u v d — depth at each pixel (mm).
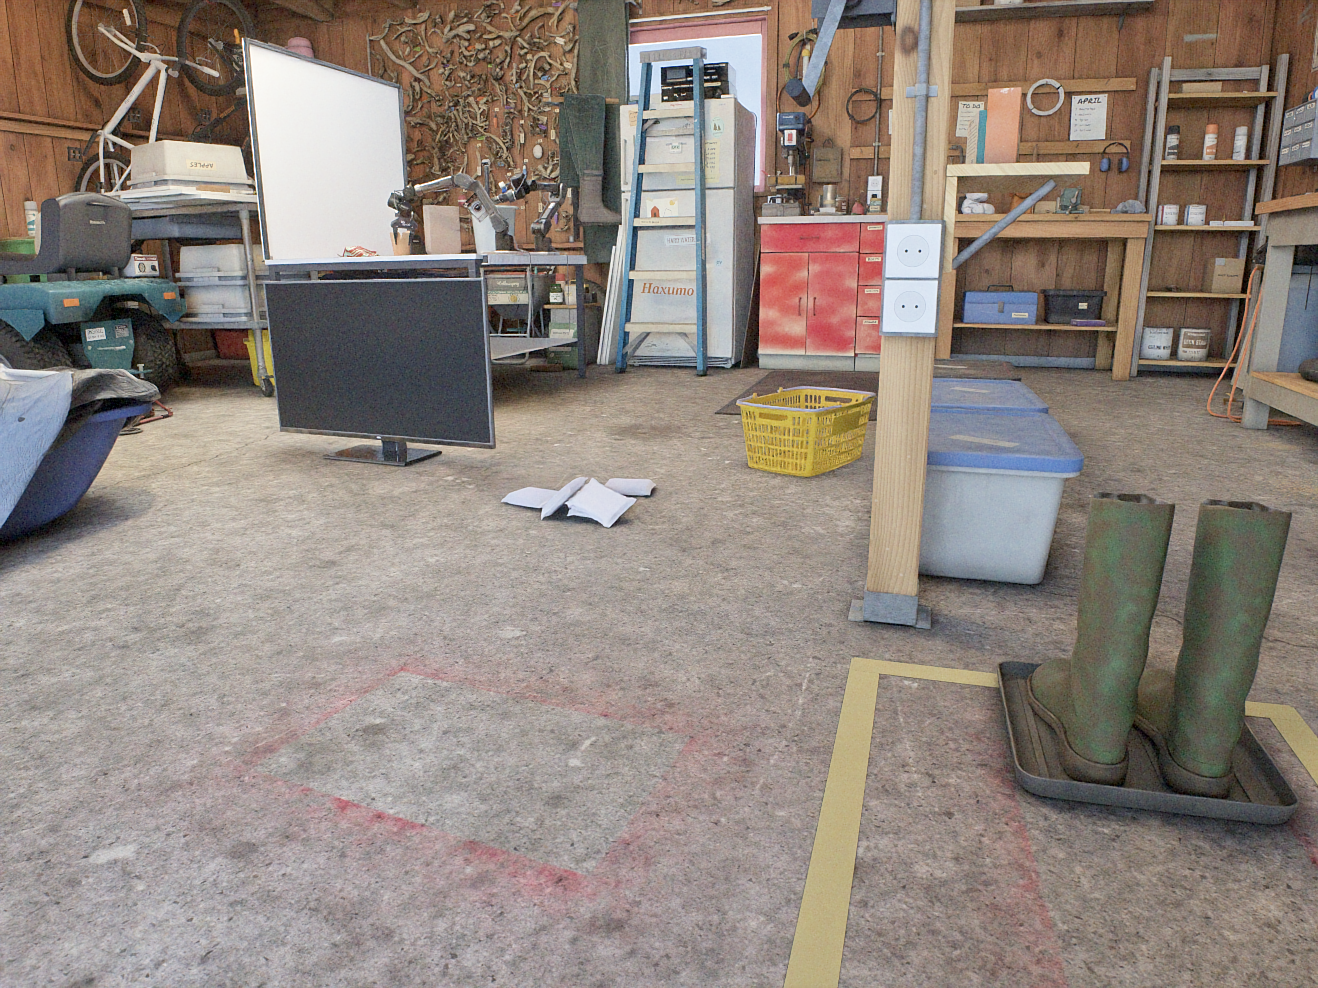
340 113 4499
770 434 2658
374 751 1157
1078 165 1276
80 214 3533
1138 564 949
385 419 2931
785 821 1003
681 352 5414
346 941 820
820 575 1805
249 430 3520
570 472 2730
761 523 2172
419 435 2891
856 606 1608
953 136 5265
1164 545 943
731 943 818
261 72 3939
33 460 1911
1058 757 1110
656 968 789
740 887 895
